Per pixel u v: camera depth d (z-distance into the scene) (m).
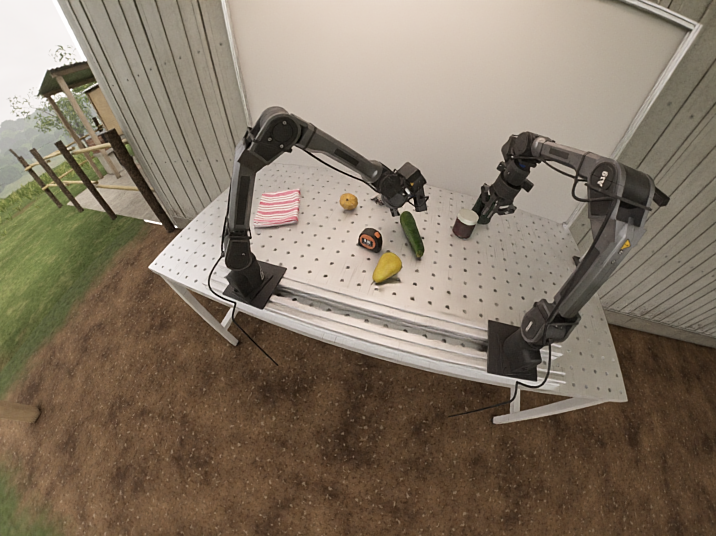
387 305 0.550
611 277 1.021
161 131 1.125
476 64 0.551
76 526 0.479
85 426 0.814
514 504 0.713
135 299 1.456
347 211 0.843
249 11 0.552
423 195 0.625
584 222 0.875
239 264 0.470
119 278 1.589
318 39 0.617
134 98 0.940
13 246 1.997
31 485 0.514
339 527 0.711
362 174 0.470
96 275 1.606
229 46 0.693
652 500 0.537
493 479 0.811
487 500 0.748
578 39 0.365
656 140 0.474
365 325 0.515
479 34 0.475
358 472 0.883
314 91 0.787
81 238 2.006
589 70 0.410
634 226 0.190
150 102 0.958
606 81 0.405
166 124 1.075
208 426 0.970
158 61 0.755
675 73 0.308
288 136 0.326
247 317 1.413
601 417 0.904
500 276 0.656
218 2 0.545
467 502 0.756
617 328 1.284
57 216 2.485
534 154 0.391
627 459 0.713
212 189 1.459
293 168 1.081
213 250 0.719
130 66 0.772
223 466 0.849
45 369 0.969
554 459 0.817
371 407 1.092
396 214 0.710
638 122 0.423
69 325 1.237
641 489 0.591
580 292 0.271
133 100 0.951
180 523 0.630
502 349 0.457
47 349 1.070
